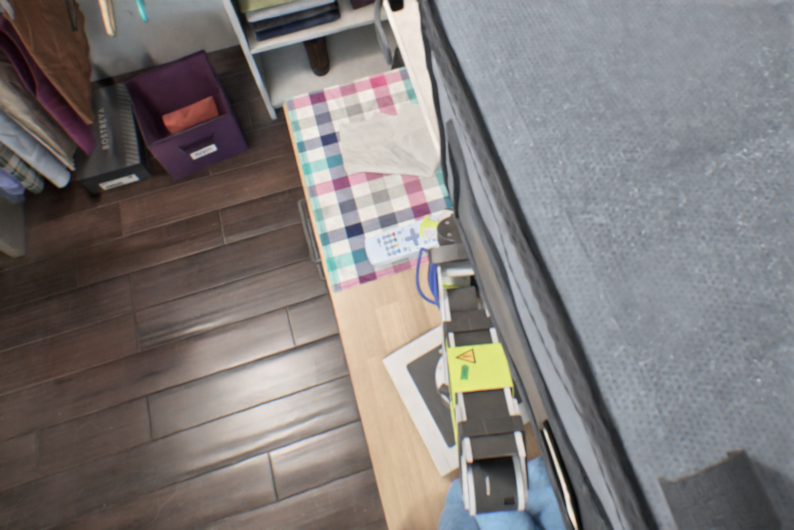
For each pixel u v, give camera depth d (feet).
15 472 6.265
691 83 0.731
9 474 6.257
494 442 2.389
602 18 0.782
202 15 7.895
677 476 0.565
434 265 3.175
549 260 0.670
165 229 7.383
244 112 8.078
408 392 3.683
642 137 0.696
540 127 0.720
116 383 6.635
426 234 3.684
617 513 0.665
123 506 6.140
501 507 2.428
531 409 1.124
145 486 6.216
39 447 6.364
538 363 0.797
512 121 0.734
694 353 0.603
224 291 7.066
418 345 3.800
